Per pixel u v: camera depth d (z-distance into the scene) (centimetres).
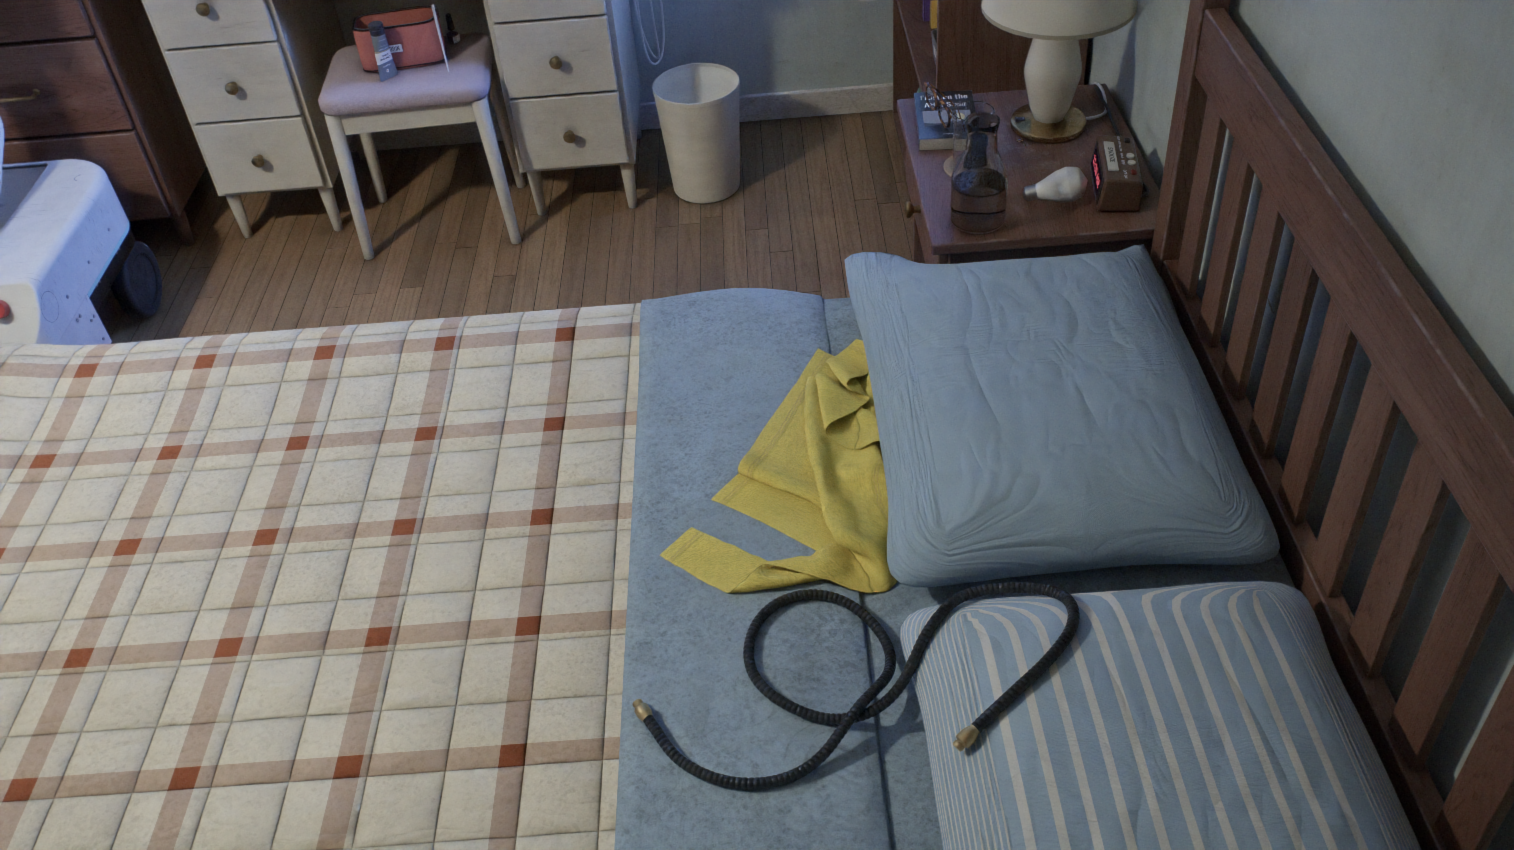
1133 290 188.7
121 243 305.9
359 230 329.4
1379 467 142.8
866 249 323.6
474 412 195.9
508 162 367.3
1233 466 164.8
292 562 175.3
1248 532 159.5
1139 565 166.6
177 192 337.8
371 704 156.8
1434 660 131.6
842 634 160.2
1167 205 204.4
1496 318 123.7
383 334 209.4
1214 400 175.5
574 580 169.5
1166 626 142.4
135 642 166.7
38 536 182.3
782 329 203.9
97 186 297.6
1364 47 146.4
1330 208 146.4
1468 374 122.2
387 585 171.1
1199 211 192.9
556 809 144.4
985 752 133.5
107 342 295.3
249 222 352.7
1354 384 155.3
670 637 161.0
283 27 309.0
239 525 181.3
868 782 144.7
